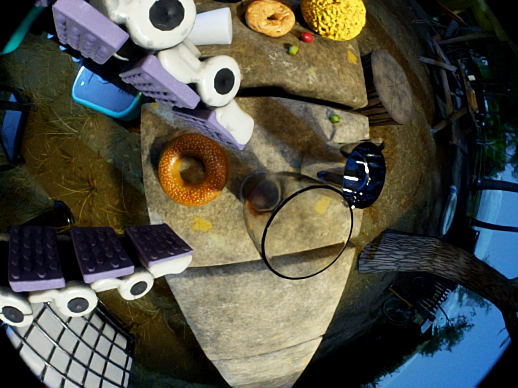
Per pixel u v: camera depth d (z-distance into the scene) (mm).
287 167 270
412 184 1495
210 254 268
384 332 2384
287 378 562
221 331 319
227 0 167
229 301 301
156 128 207
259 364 417
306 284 342
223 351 345
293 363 483
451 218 2270
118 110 524
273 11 183
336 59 249
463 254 635
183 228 247
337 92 264
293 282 329
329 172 194
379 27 920
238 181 255
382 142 194
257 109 238
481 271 396
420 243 1053
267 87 250
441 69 962
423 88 1318
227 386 1743
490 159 3043
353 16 147
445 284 2381
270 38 213
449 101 1052
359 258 1387
